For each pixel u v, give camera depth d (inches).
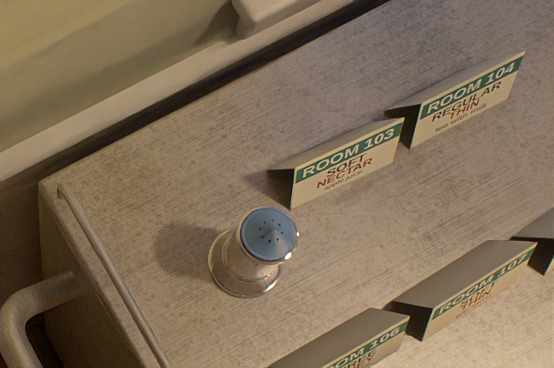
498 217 29.98
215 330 29.17
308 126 30.83
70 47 30.75
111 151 30.69
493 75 29.27
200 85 37.36
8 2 25.97
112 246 29.88
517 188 30.22
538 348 28.92
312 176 28.94
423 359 28.87
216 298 29.42
